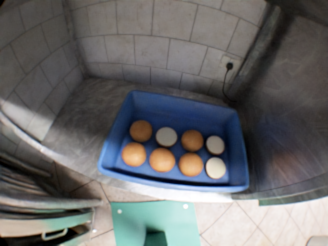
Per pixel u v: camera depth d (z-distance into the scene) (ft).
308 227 1.221
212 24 1.409
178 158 1.646
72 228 0.764
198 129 1.981
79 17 1.204
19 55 0.525
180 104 1.868
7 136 0.543
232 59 1.799
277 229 1.443
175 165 1.581
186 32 1.588
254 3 0.943
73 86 2.123
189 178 1.503
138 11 1.308
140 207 1.637
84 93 2.053
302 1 0.267
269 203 0.907
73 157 1.332
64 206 0.660
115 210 1.507
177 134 1.866
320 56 0.479
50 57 1.198
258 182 1.215
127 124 1.753
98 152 1.482
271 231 1.438
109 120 1.813
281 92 1.103
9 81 0.484
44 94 1.313
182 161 1.477
